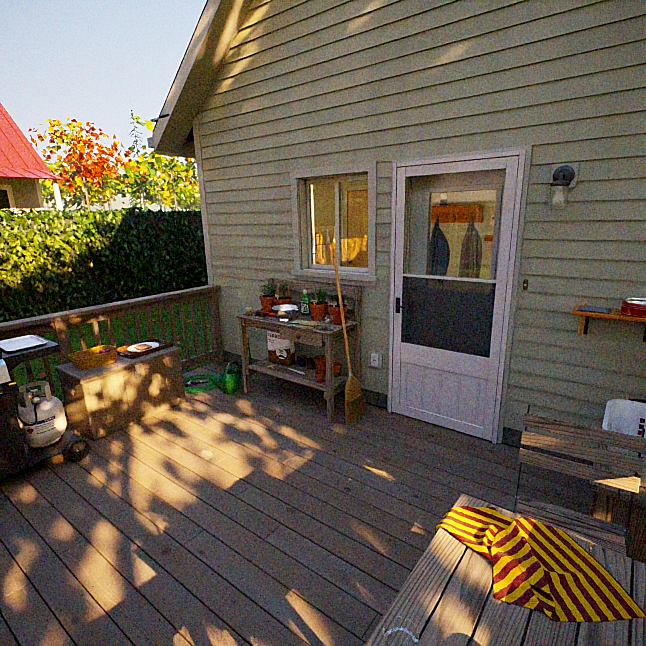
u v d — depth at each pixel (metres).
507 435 3.070
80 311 3.556
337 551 2.146
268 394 4.049
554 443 1.762
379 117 3.116
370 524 2.329
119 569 2.072
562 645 0.961
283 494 2.595
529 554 1.200
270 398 3.968
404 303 3.292
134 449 3.147
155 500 2.572
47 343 2.864
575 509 2.398
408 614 1.044
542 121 2.486
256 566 2.080
